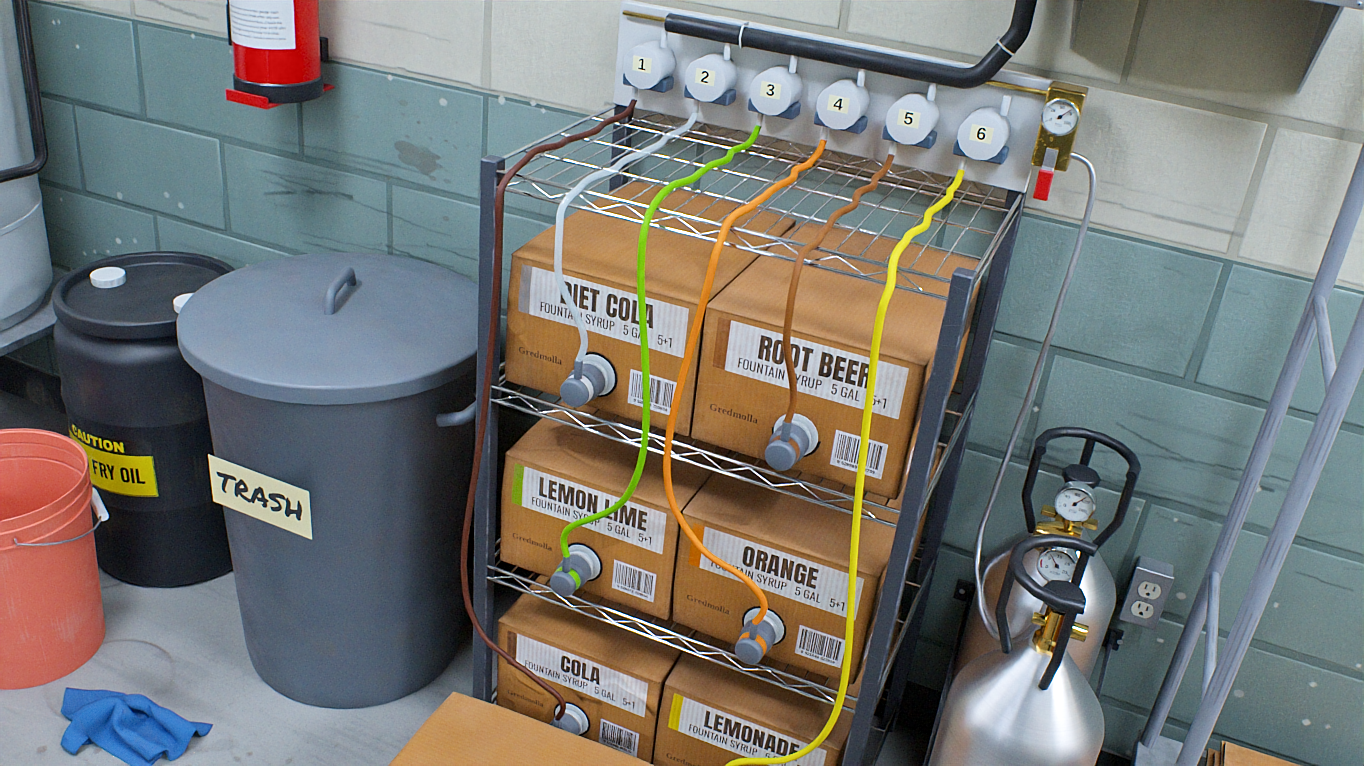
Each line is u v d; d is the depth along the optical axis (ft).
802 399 4.972
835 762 5.724
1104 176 5.417
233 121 7.398
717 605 5.616
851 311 5.059
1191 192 5.290
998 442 6.181
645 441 5.099
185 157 7.682
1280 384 5.216
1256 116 5.058
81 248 8.467
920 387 4.738
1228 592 5.995
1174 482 5.877
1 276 7.382
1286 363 5.177
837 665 5.479
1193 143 5.203
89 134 7.960
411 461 6.137
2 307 7.451
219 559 7.676
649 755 6.228
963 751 4.932
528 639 6.235
